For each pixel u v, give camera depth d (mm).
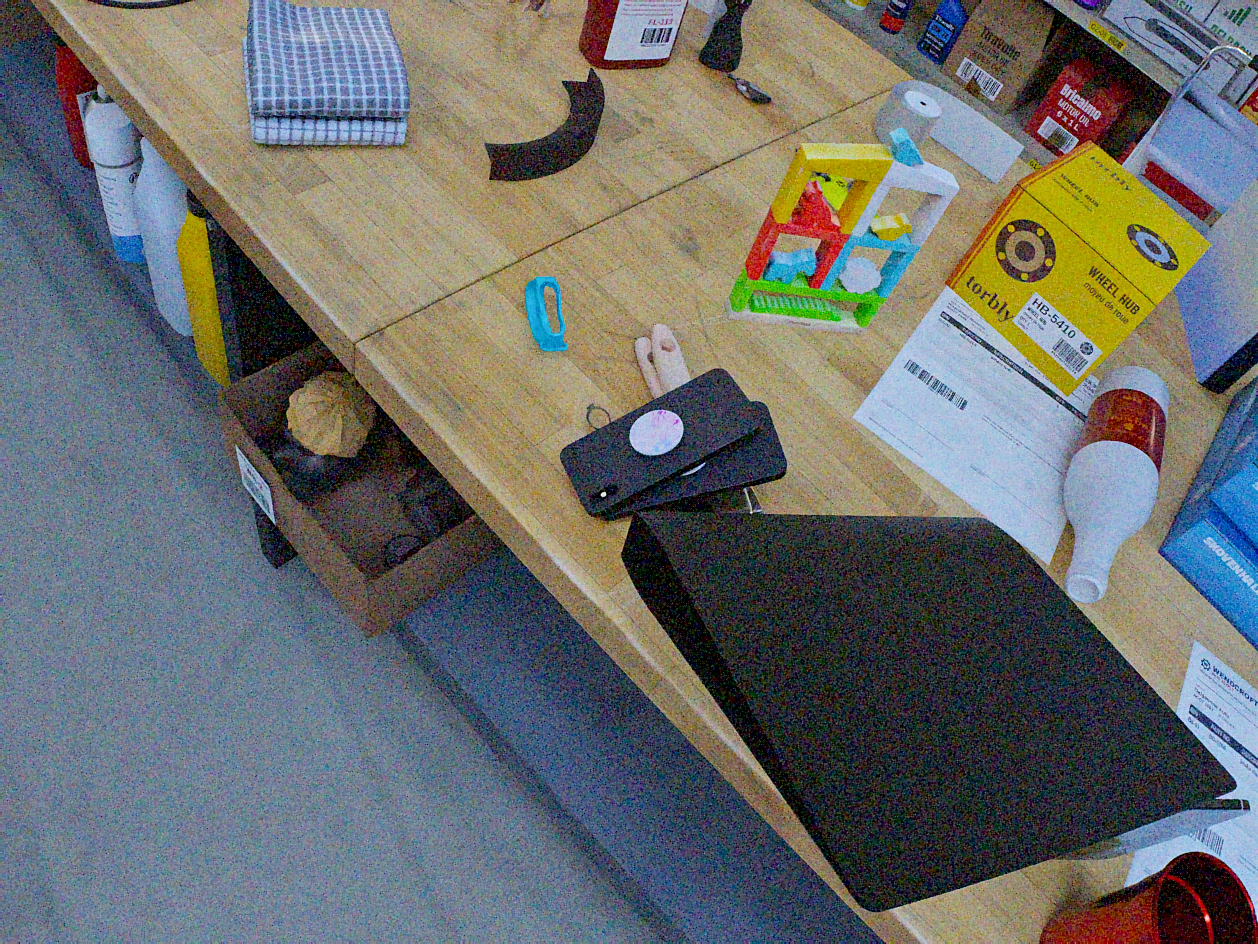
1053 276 814
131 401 1499
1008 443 801
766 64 1083
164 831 1141
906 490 738
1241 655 730
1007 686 508
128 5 859
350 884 1168
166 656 1277
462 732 1328
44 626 1250
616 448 653
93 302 1593
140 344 1568
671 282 809
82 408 1467
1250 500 699
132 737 1199
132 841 1122
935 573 592
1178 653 713
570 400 705
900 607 547
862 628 518
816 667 476
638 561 583
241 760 1223
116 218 1122
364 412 999
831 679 471
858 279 771
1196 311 985
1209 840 614
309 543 945
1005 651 538
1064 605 606
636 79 989
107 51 817
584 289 778
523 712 983
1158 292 758
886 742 441
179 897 1099
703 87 1014
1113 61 2469
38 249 1630
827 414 764
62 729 1177
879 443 760
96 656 1248
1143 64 2074
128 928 1059
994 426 809
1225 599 741
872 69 1151
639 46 970
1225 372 917
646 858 923
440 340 708
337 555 893
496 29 984
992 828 406
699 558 531
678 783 978
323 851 1183
